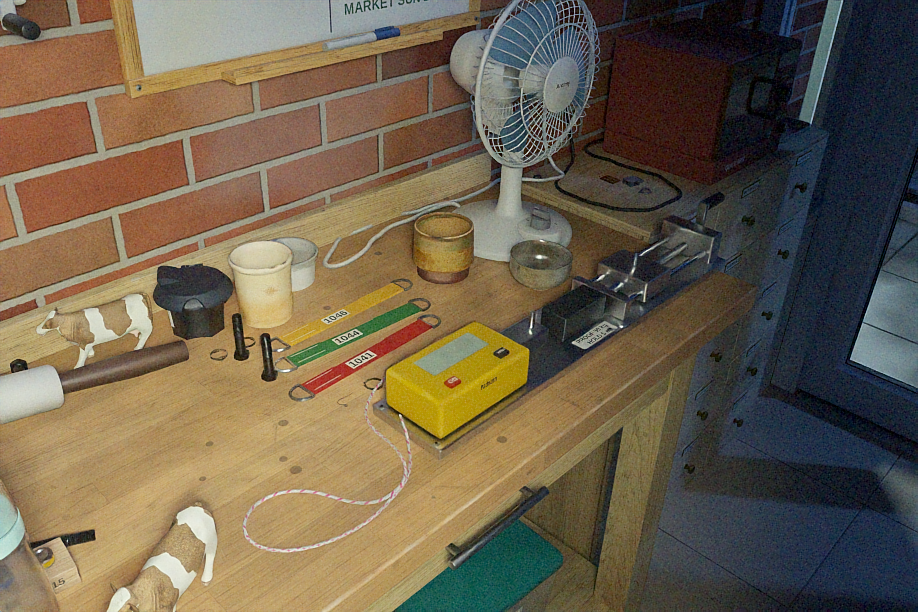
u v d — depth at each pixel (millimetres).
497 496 865
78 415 922
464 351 939
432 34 1249
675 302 1178
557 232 1277
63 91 930
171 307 1016
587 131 1759
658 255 1270
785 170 1787
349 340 1065
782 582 1876
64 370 993
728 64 1480
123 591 626
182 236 1121
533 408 960
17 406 882
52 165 953
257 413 936
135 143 1019
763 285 1978
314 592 727
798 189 1898
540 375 993
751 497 2109
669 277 1166
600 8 1623
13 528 603
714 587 1859
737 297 1196
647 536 1464
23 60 886
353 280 1202
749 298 1217
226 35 1043
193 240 1136
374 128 1304
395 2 1225
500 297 1174
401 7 1237
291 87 1158
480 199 1463
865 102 2039
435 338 1079
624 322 1101
